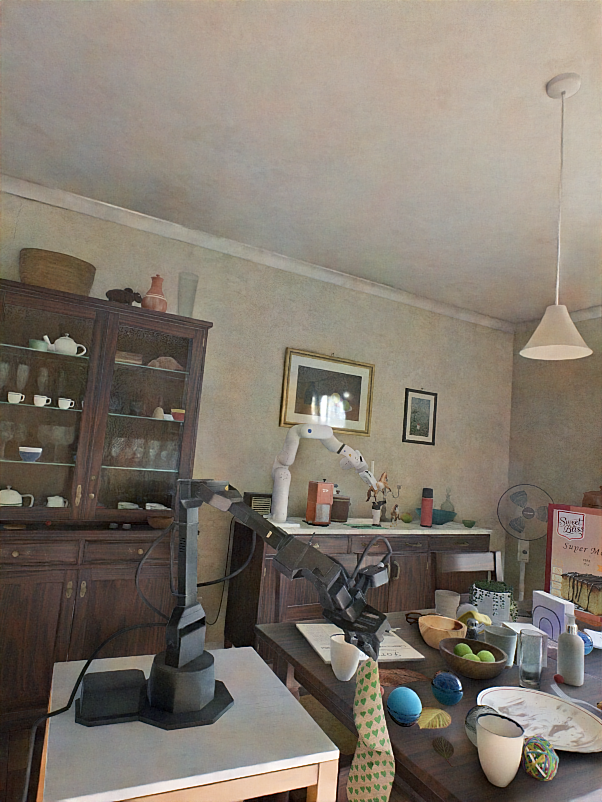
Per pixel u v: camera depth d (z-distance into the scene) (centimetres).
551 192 232.1
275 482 291.3
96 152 231.5
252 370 325.8
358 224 280.2
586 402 382.6
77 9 154.6
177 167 238.2
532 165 213.0
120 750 83.8
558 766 91.9
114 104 197.1
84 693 91.7
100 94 192.1
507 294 370.3
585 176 217.6
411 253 312.7
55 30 163.4
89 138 221.1
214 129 207.3
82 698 91.7
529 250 294.3
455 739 98.0
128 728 90.4
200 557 303.1
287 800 143.4
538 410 417.9
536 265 314.5
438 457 398.9
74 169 248.0
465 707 111.5
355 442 361.5
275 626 152.9
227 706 99.4
